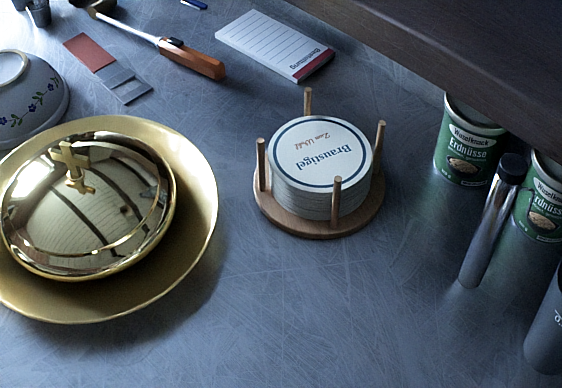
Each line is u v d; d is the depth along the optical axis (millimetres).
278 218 696
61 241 613
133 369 612
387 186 727
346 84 828
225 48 882
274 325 633
